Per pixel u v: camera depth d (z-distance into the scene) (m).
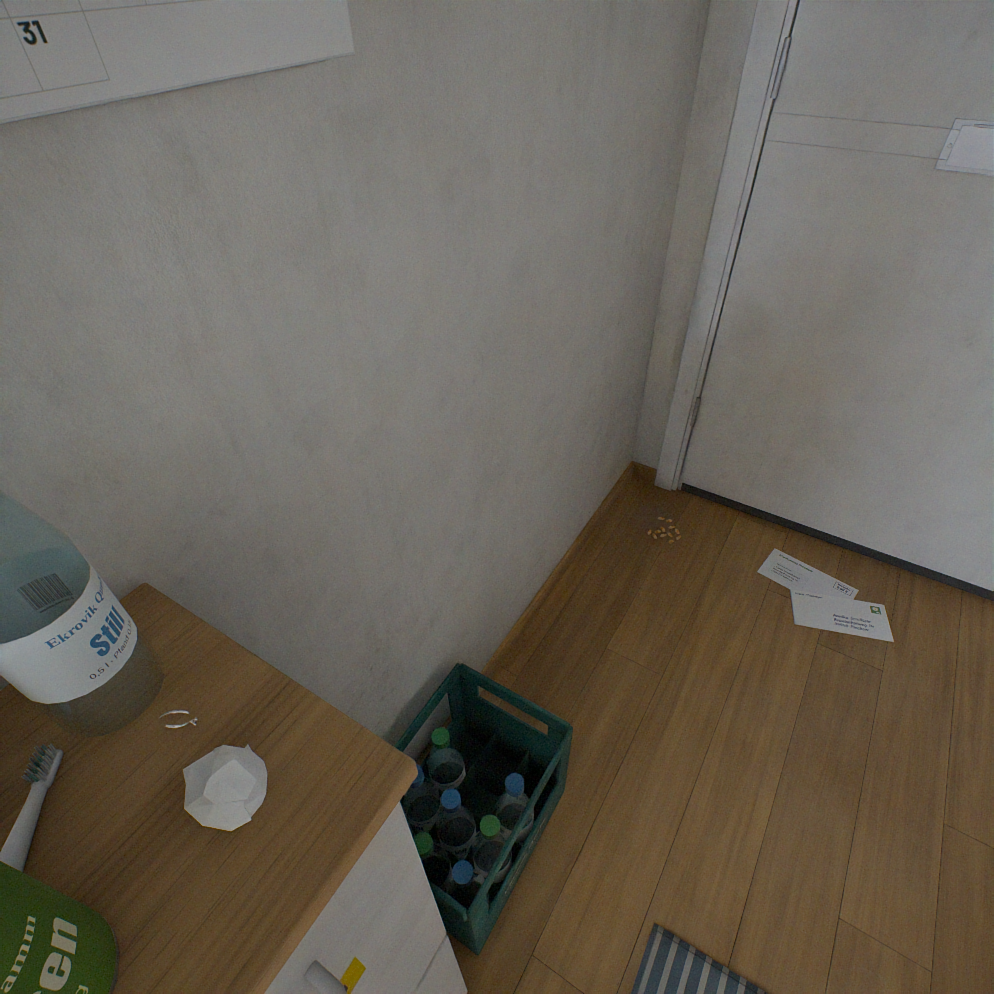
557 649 1.407
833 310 1.275
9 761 0.370
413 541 0.851
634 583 1.546
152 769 0.364
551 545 1.425
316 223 0.513
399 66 0.529
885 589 1.516
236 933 0.303
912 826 1.115
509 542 1.179
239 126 0.426
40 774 0.348
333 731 0.380
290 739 0.376
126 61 0.351
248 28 0.403
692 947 0.986
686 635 1.428
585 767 1.206
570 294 1.011
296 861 0.326
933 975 0.956
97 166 0.361
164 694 0.401
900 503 1.450
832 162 1.125
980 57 0.945
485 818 0.919
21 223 0.339
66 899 0.277
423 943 0.567
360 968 0.432
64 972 0.255
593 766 1.207
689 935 1.001
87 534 0.437
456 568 1.009
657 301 1.461
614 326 1.258
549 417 1.126
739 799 1.156
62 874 0.324
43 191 0.342
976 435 1.272
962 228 1.081
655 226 1.256
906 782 1.173
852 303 1.248
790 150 1.148
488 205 0.718
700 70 1.149
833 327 1.295
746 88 1.119
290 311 0.522
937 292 1.158
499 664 1.366
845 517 1.551
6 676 0.326
